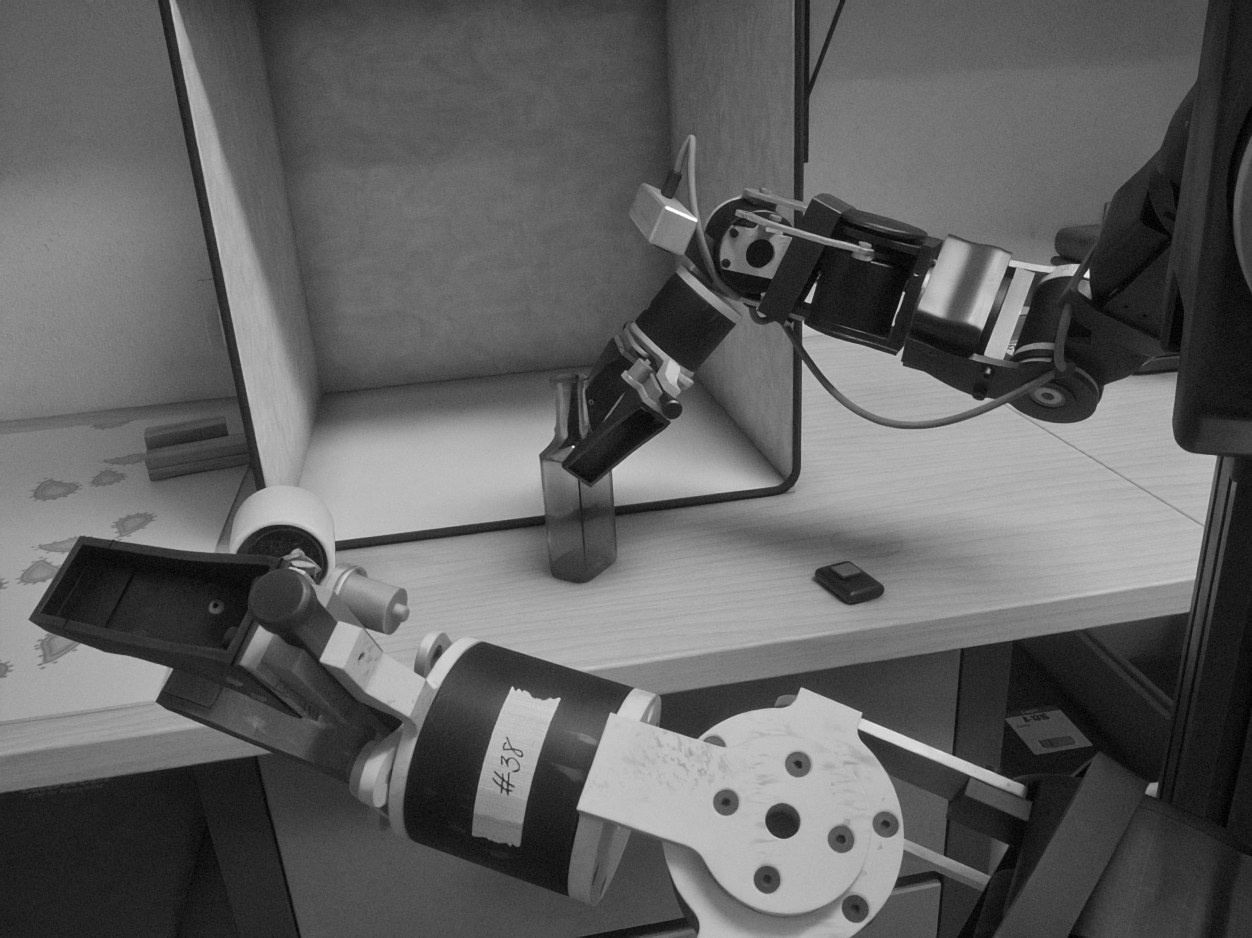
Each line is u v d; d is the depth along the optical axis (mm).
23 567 859
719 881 236
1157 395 1106
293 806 715
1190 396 318
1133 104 1358
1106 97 1348
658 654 692
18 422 1230
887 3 1254
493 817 258
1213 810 422
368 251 1199
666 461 993
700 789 246
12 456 1113
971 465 958
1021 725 1080
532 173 1200
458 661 275
